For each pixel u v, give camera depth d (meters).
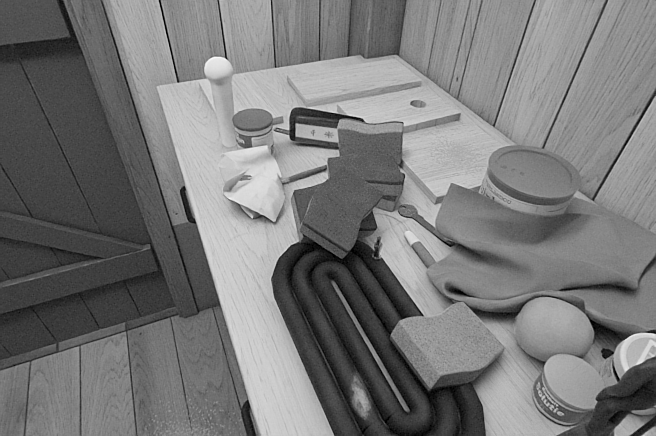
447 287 0.486
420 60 0.963
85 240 1.148
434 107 0.814
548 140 0.697
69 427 1.201
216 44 0.942
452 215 0.557
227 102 0.668
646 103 0.544
